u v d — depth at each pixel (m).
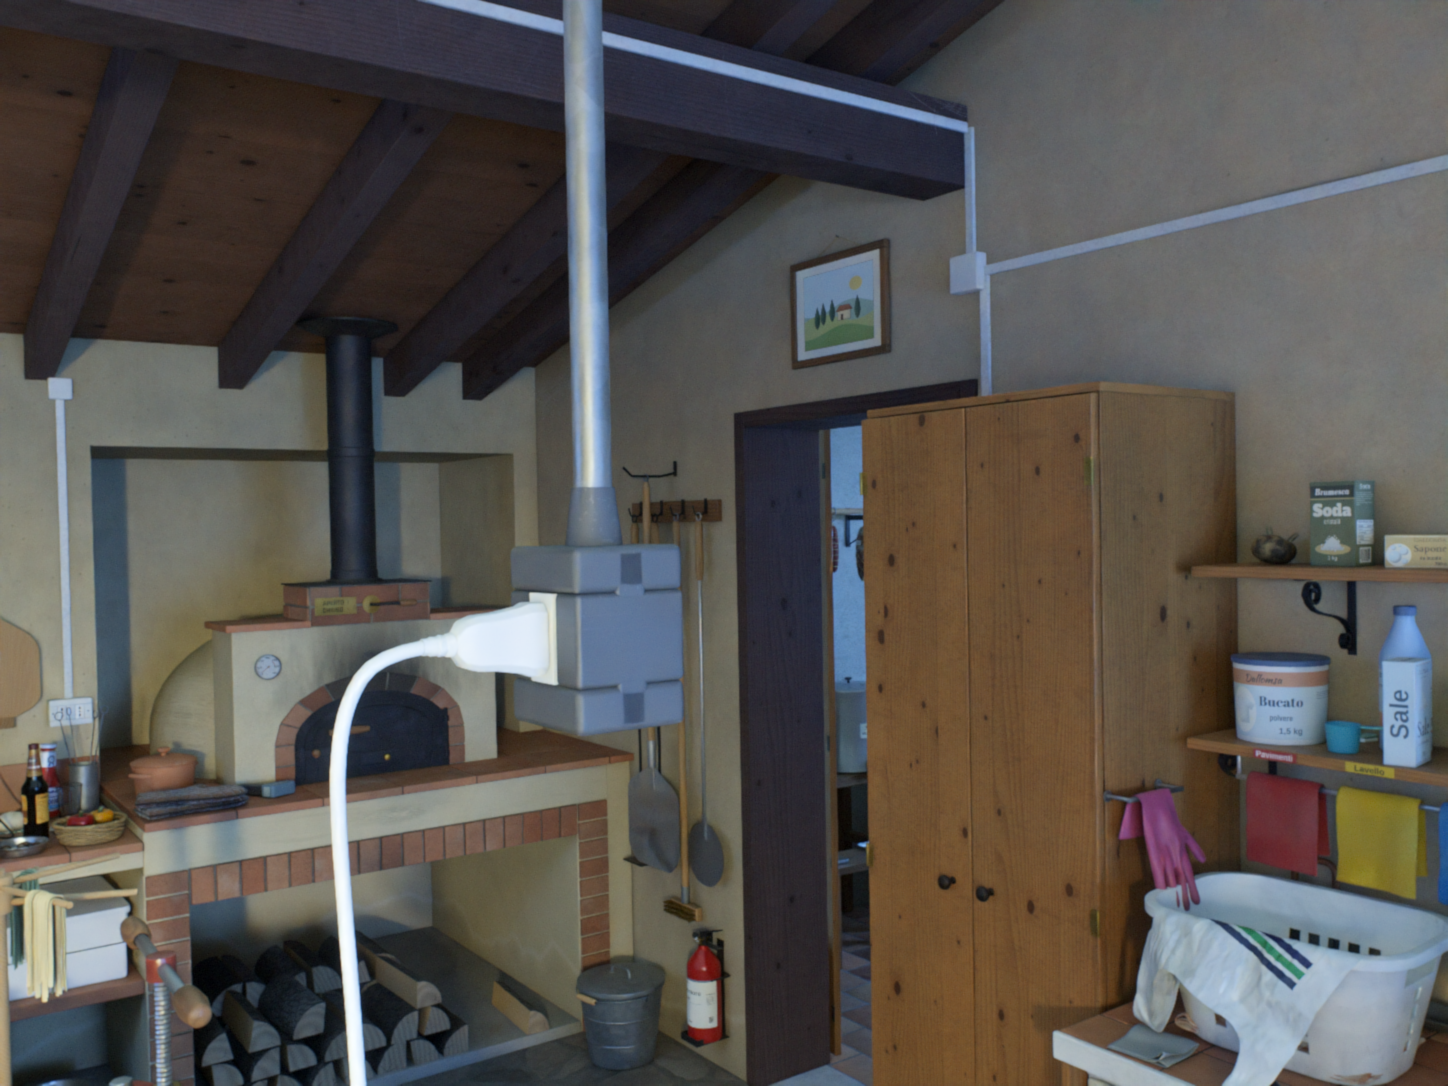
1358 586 2.292
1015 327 2.935
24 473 3.894
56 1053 3.953
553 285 4.137
